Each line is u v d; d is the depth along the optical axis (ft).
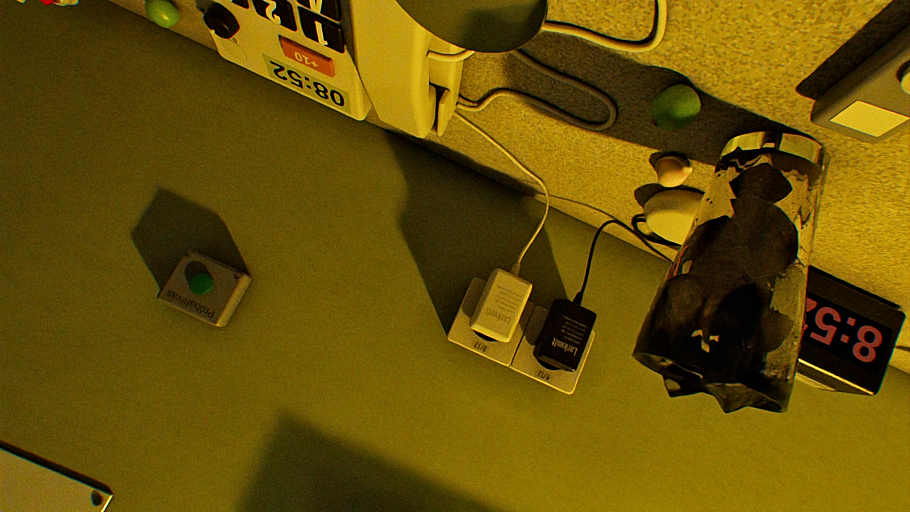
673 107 0.891
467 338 1.553
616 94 1.037
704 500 1.669
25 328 1.529
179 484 1.494
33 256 1.572
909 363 1.737
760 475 1.709
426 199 1.761
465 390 1.648
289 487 1.528
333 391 1.598
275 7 0.991
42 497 1.438
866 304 1.362
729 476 1.695
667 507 1.650
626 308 1.770
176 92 1.731
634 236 1.722
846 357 1.343
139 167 1.665
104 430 1.499
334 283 1.666
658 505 1.648
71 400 1.505
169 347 1.566
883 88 0.691
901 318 1.363
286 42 1.087
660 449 1.685
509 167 1.628
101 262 1.592
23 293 1.547
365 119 1.769
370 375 1.622
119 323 1.562
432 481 1.580
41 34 1.715
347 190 1.734
